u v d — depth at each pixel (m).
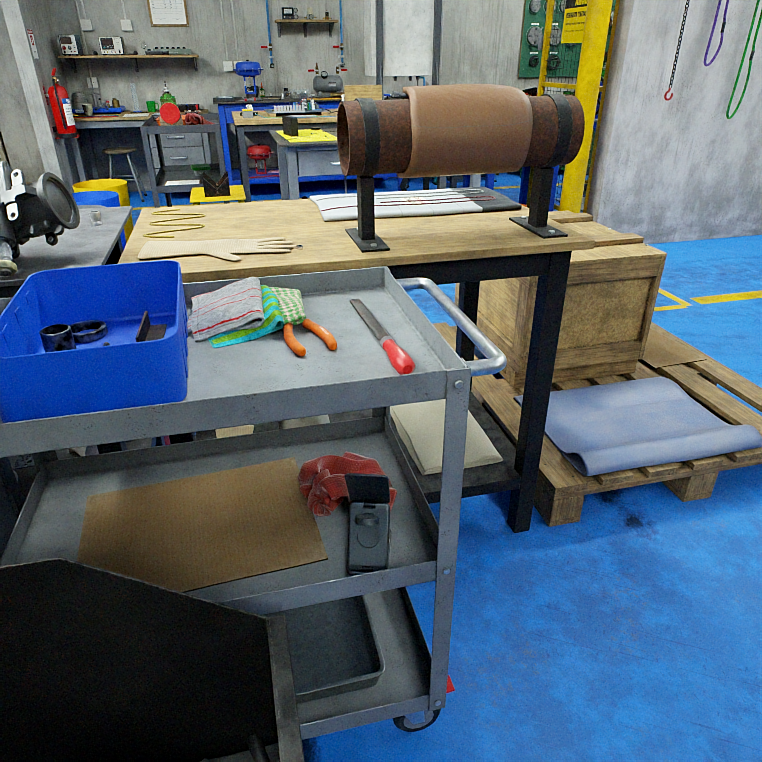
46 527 1.072
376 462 1.225
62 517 1.095
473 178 3.498
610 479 1.709
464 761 1.166
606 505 1.822
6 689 0.738
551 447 1.843
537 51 6.371
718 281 3.591
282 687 0.701
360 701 1.137
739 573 1.581
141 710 0.813
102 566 0.984
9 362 0.687
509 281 2.139
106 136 5.830
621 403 2.053
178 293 0.864
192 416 0.721
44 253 1.250
